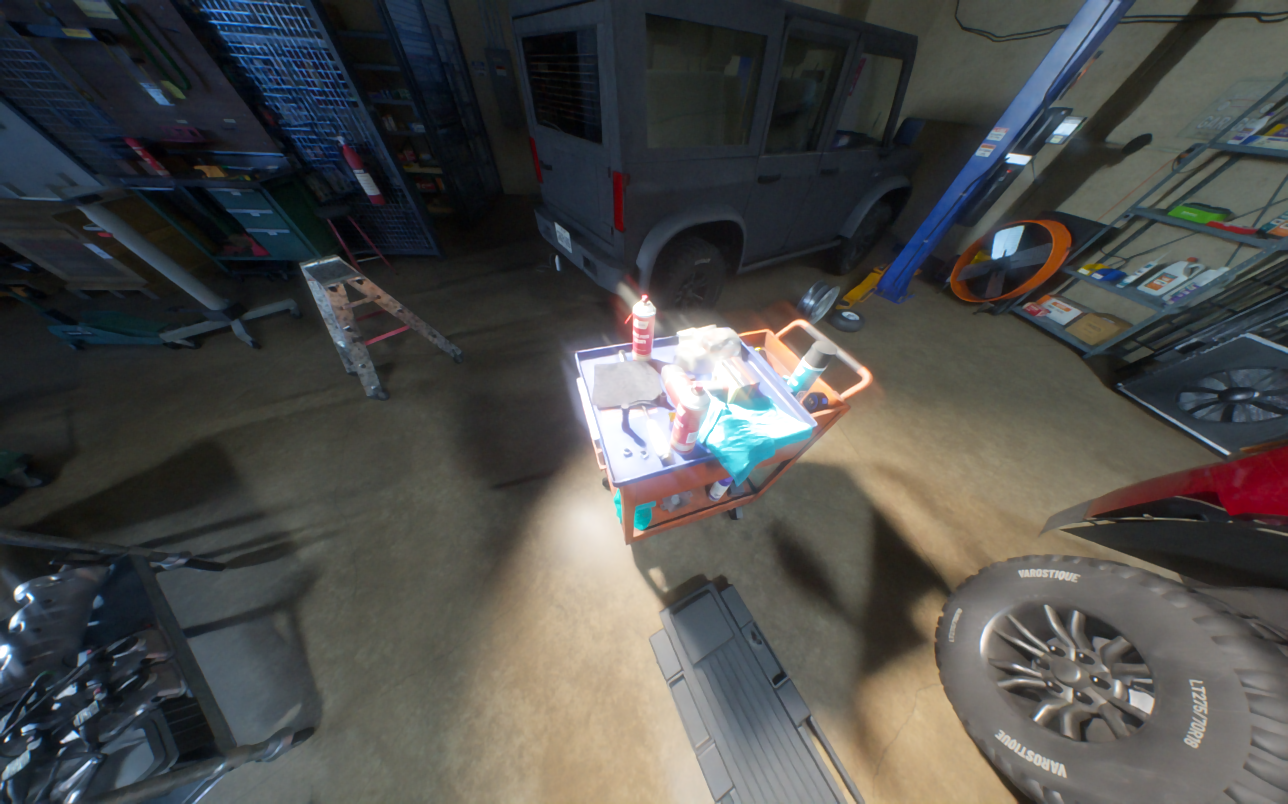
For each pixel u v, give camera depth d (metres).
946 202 2.728
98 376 2.022
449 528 1.467
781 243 2.739
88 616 0.929
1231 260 2.269
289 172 2.609
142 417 1.816
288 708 1.036
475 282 3.172
